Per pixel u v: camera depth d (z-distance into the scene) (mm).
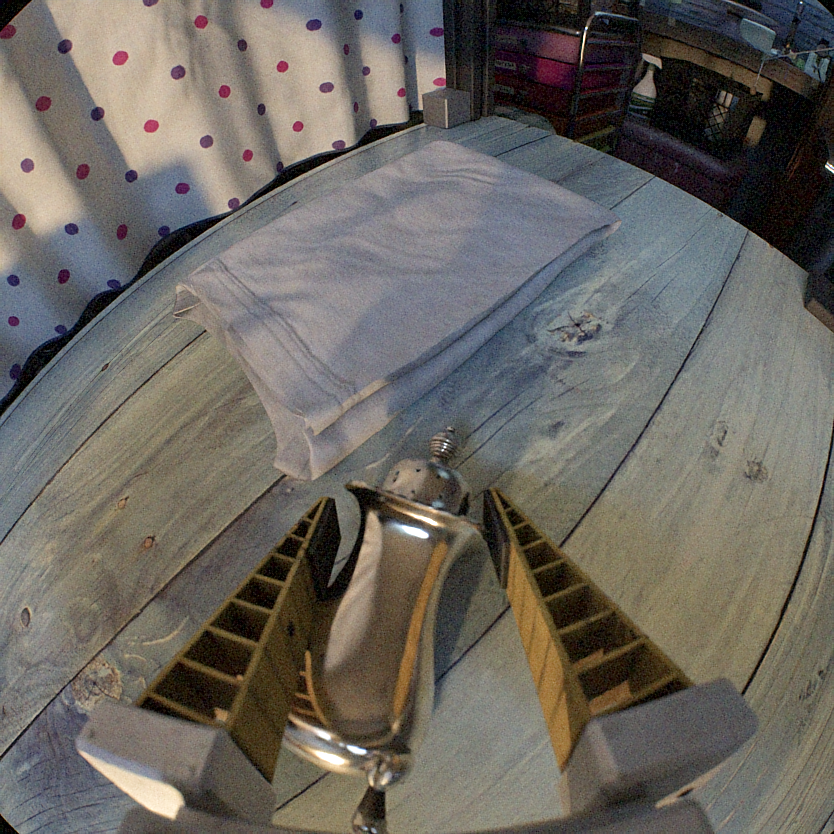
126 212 220
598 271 207
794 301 195
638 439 155
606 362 176
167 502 155
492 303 175
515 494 149
